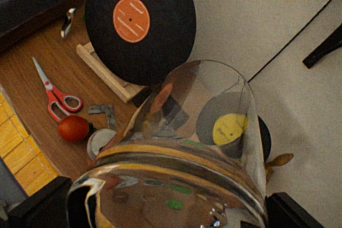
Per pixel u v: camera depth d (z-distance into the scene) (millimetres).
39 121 473
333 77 373
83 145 485
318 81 404
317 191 562
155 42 464
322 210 585
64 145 470
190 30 412
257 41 455
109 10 488
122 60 534
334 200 528
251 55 486
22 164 1112
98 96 547
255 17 423
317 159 508
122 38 505
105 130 393
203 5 487
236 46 498
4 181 1025
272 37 425
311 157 520
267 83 499
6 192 1003
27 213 53
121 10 471
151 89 596
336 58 347
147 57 492
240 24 457
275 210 76
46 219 61
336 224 566
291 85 457
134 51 503
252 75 516
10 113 1206
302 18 355
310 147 506
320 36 349
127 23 479
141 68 514
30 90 496
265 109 546
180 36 429
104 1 484
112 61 552
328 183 517
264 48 453
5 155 1093
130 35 489
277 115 530
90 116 519
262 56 468
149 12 439
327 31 333
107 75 545
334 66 359
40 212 58
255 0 400
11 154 1110
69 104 515
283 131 543
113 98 557
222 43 519
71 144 477
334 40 329
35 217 54
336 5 291
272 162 492
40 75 512
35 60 527
